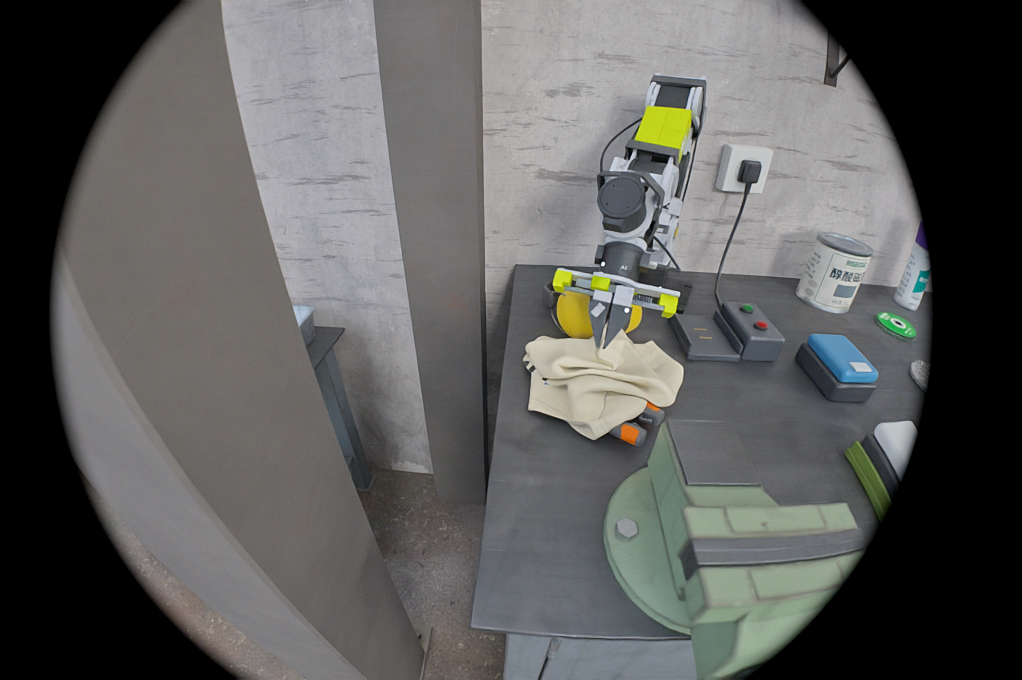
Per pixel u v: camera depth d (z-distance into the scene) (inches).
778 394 19.66
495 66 26.21
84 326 5.87
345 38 25.96
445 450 43.23
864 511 13.24
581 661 16.11
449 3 21.24
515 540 13.63
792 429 17.53
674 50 24.27
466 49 22.57
